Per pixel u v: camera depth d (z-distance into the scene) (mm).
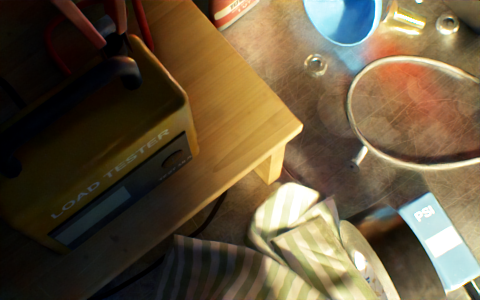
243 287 666
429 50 783
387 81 772
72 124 442
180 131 487
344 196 730
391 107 761
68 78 454
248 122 579
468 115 757
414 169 738
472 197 727
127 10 609
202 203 558
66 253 535
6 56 603
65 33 609
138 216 555
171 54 601
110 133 440
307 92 769
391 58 774
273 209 715
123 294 702
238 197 732
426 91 767
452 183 732
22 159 436
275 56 784
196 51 601
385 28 793
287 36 792
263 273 674
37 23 613
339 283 674
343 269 680
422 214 700
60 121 443
